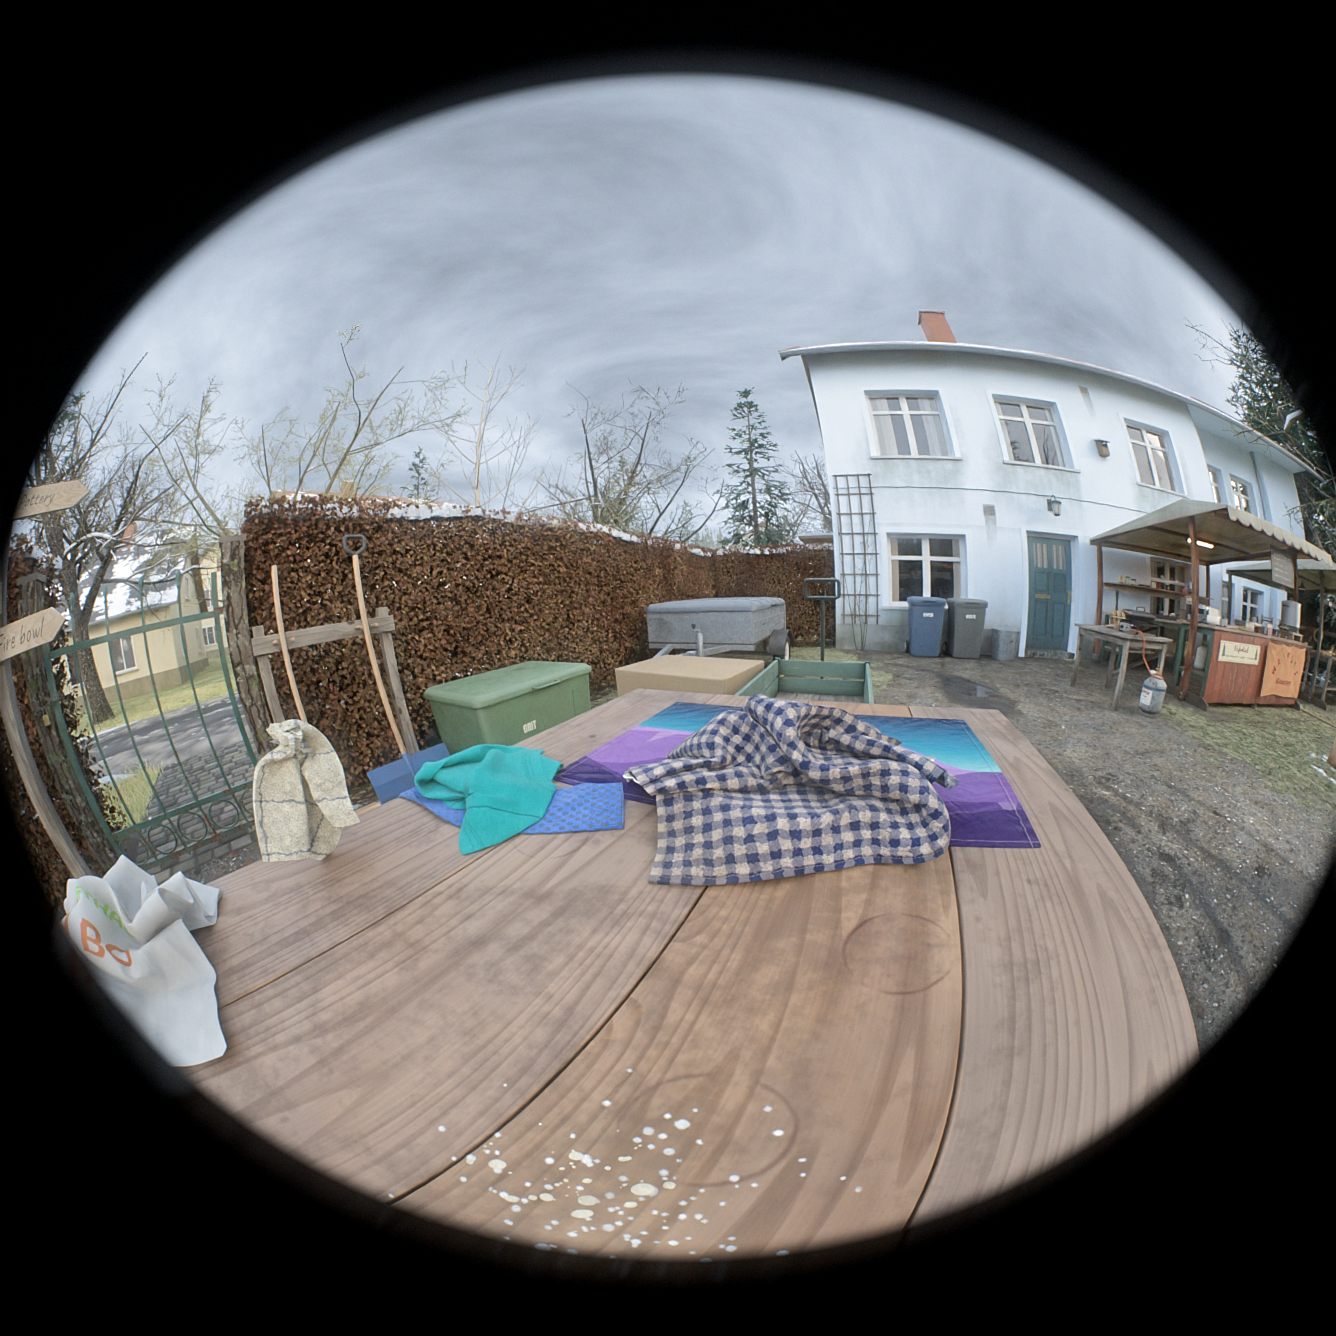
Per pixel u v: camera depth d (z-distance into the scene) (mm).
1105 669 3039
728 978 152
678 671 2052
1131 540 2571
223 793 801
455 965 145
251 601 999
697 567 5749
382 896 191
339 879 195
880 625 4959
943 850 214
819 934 178
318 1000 77
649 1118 58
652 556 4190
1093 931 97
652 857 273
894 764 261
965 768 355
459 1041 89
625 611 3767
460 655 2153
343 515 1332
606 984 148
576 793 365
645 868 259
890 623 4894
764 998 134
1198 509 1001
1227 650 1068
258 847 851
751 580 5666
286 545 1118
